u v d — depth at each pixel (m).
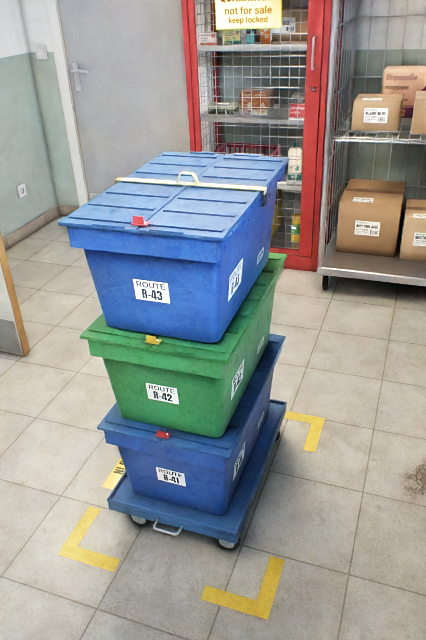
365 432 2.213
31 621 1.615
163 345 1.417
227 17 2.886
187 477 1.666
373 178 3.493
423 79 2.898
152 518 1.752
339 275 3.074
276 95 3.446
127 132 3.900
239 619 1.593
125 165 4.030
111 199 1.433
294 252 3.397
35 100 3.983
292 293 3.196
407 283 2.966
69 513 1.938
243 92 3.176
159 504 1.773
